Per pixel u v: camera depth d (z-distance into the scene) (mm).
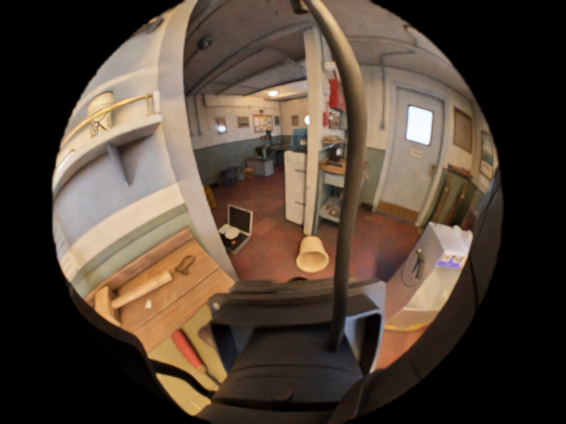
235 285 89
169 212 368
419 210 1510
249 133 3569
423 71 539
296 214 1792
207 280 310
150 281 253
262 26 561
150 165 288
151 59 141
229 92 2510
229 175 3126
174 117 294
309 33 584
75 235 100
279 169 4232
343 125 1420
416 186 1436
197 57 860
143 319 177
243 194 2788
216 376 117
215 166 3098
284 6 292
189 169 390
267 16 421
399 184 1608
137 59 102
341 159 1526
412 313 446
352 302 52
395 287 655
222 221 2009
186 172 385
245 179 3592
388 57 688
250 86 2317
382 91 1156
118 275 226
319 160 1217
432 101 758
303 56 1159
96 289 138
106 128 118
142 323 167
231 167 3213
